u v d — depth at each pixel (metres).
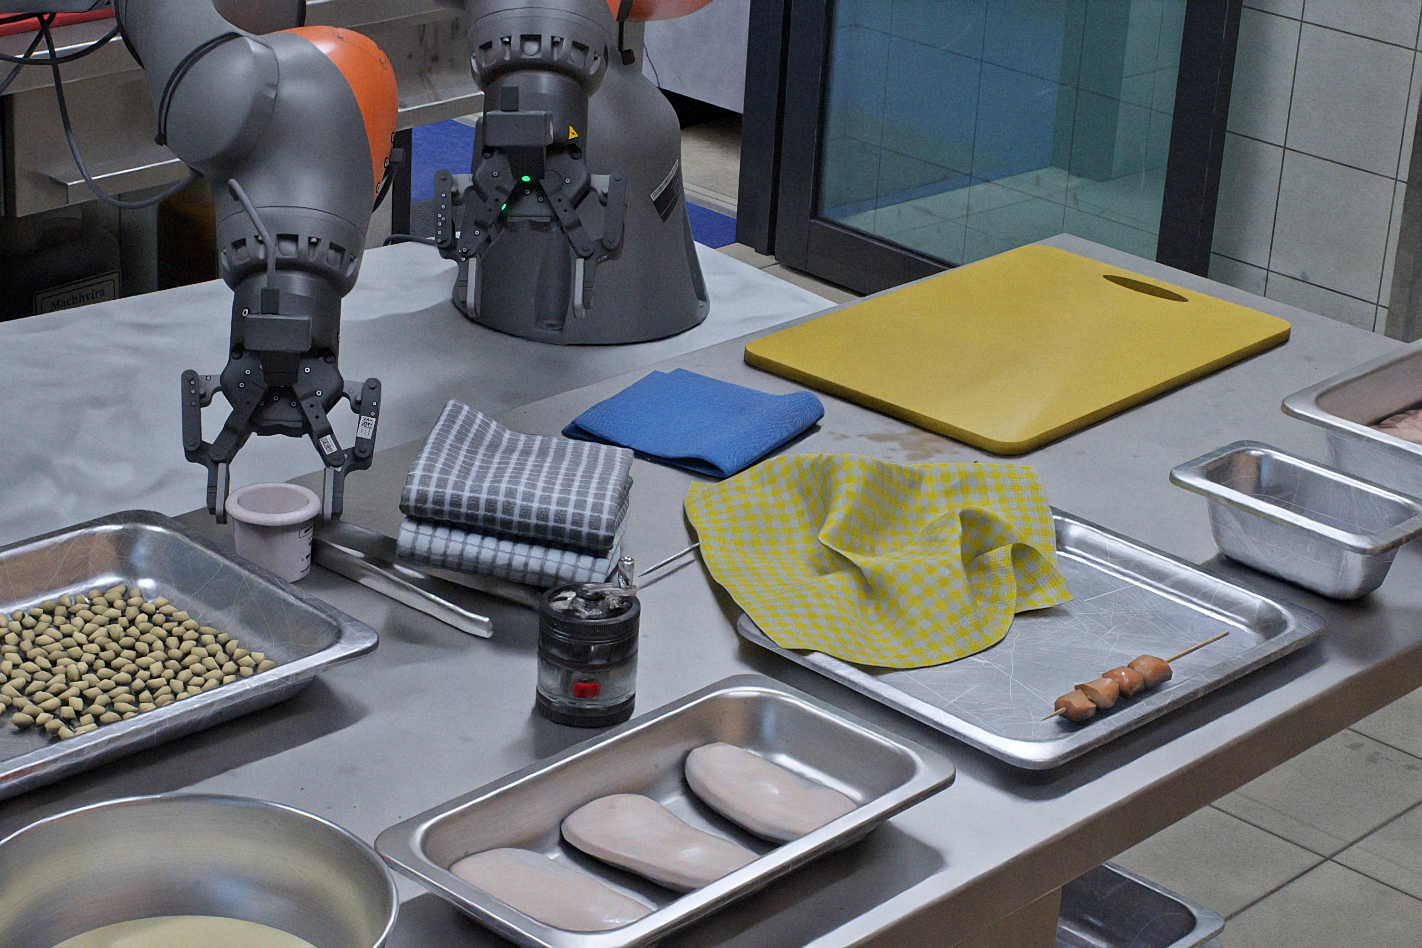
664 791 1.858
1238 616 2.129
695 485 2.292
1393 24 4.615
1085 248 2.861
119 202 2.327
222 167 2.146
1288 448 2.434
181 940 1.629
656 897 1.749
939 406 2.440
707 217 5.596
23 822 1.787
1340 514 2.215
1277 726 2.004
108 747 1.835
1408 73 4.618
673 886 1.746
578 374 2.755
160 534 2.077
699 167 5.876
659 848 1.761
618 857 1.765
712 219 5.587
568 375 2.751
